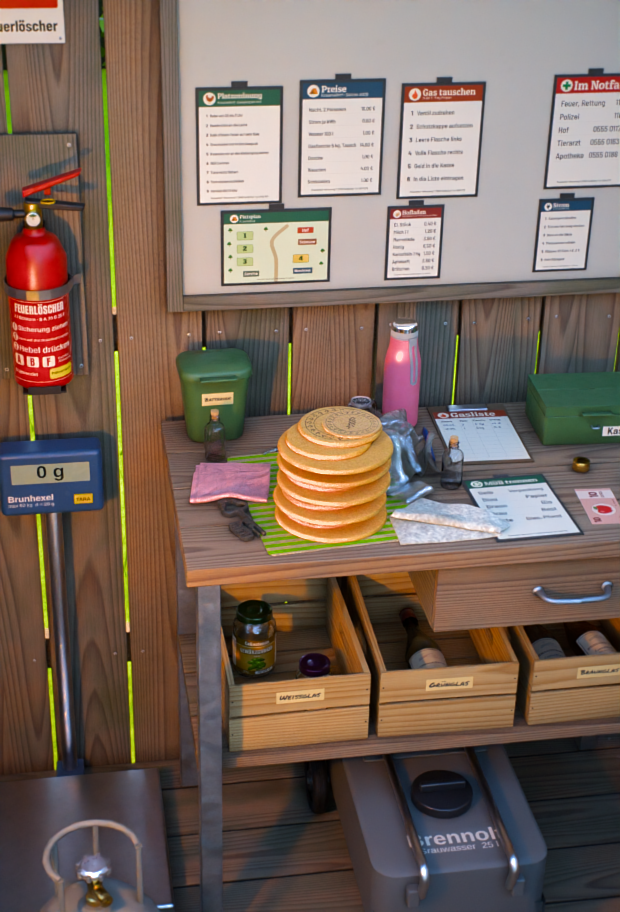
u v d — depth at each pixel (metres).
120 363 2.962
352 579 3.084
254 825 3.248
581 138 2.881
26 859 3.035
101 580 3.189
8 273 2.735
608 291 3.033
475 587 2.659
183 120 2.741
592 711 2.925
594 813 3.305
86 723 3.356
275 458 2.864
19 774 3.380
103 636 3.256
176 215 2.810
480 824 2.911
